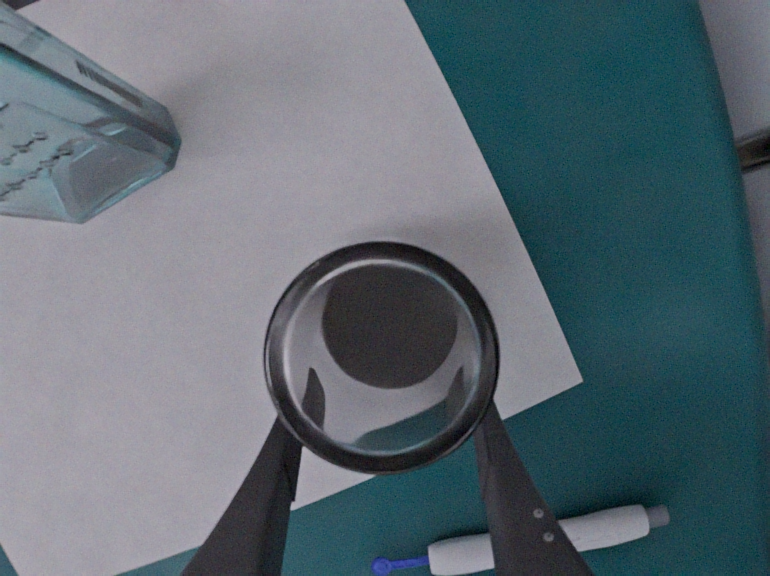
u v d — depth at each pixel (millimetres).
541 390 251
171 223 252
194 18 245
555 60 241
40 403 261
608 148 243
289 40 244
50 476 264
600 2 238
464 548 243
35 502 265
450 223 247
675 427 250
